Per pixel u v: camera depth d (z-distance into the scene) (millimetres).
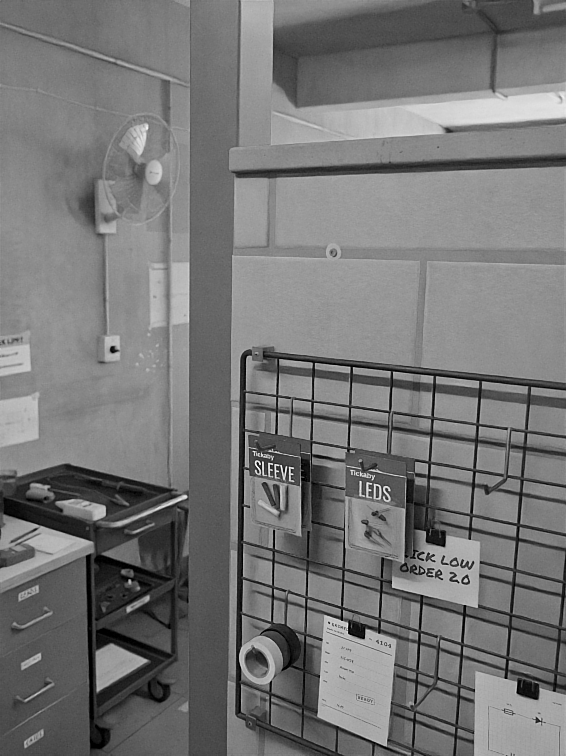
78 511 2485
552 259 733
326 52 4130
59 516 2457
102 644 2944
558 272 730
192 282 985
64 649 2251
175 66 3390
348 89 4121
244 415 928
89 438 3180
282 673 980
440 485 827
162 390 3559
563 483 755
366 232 834
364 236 836
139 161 2928
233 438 972
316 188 860
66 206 2936
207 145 944
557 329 738
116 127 3119
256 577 983
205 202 957
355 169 832
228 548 1013
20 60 2682
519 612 798
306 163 848
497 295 765
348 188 839
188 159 3539
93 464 3218
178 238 3539
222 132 929
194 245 976
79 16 2889
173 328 3579
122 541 2504
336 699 905
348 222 844
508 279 757
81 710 2344
